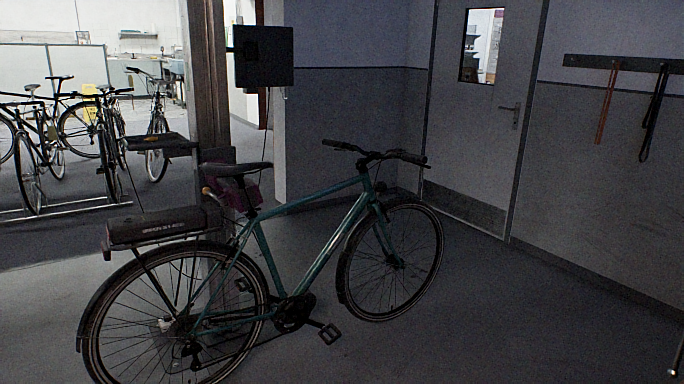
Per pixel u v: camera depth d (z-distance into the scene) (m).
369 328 2.399
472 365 2.150
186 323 1.652
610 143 2.707
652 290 2.636
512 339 2.349
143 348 2.188
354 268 3.020
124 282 1.549
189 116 1.962
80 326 1.510
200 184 1.956
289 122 3.646
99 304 1.520
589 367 2.163
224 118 1.952
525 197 3.269
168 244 1.607
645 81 2.497
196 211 1.603
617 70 2.560
